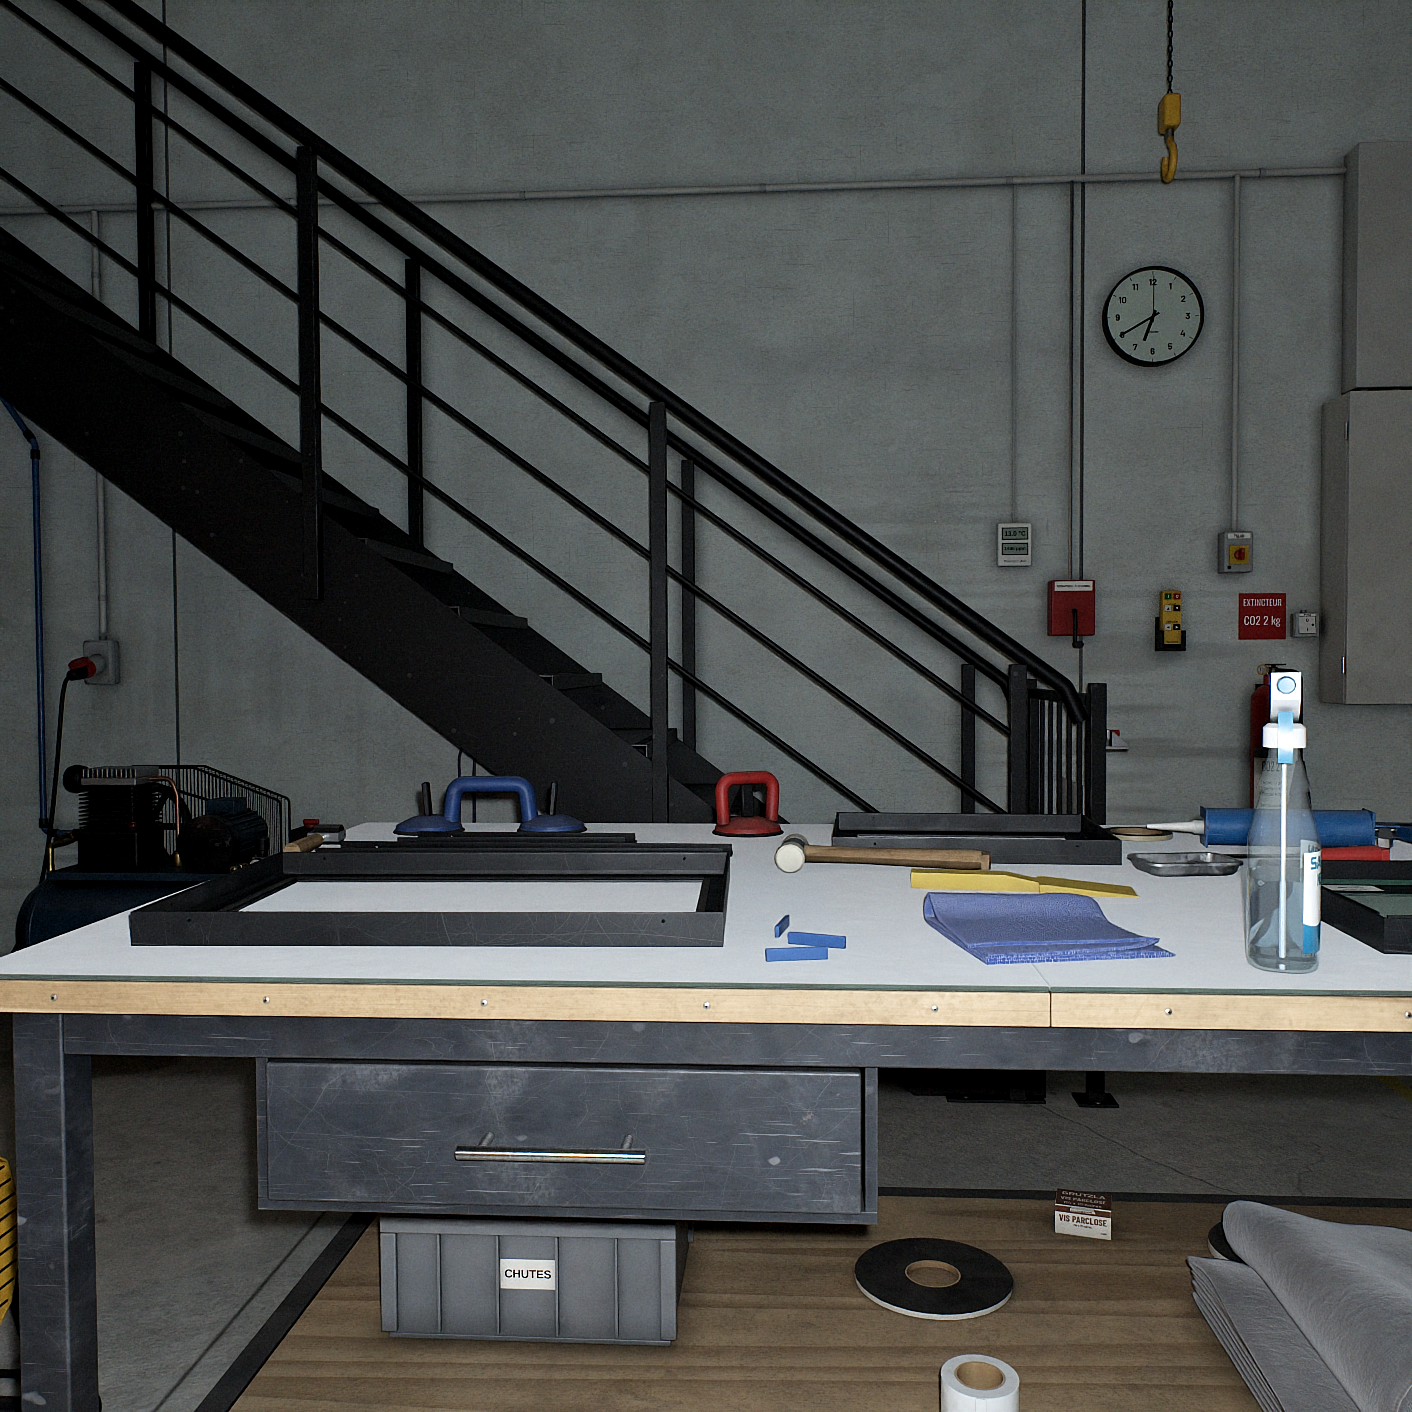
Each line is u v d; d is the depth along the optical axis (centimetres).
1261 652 401.7
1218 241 398.4
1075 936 121.6
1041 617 406.0
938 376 405.6
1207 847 186.4
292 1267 232.3
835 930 130.4
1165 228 399.3
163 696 426.4
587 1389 154.8
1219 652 402.6
